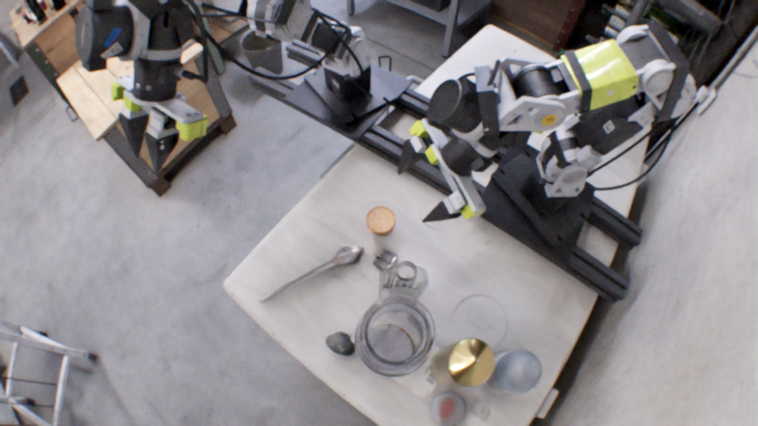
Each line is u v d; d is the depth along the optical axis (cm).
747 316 26.4
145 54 28.4
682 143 72.7
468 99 38.4
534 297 58.7
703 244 44.6
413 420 50.2
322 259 62.2
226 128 181.5
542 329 56.1
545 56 88.4
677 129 80.0
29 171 178.9
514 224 59.9
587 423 47.9
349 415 124.5
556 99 35.2
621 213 66.1
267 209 163.9
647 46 30.2
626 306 61.8
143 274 148.7
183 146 161.8
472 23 231.8
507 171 63.8
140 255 152.9
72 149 185.2
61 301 140.2
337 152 177.8
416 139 52.1
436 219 51.1
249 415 123.3
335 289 59.8
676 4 62.5
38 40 115.7
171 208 164.4
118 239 156.6
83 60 24.3
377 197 67.6
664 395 34.4
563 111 35.6
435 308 58.3
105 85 129.8
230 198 166.6
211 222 160.9
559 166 48.0
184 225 160.2
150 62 30.1
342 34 54.9
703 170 55.3
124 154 132.4
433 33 224.1
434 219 51.5
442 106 39.9
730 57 54.9
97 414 117.1
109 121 118.9
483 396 51.5
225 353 134.4
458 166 47.2
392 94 72.1
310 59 81.2
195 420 120.9
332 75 67.0
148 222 160.9
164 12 27.6
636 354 47.9
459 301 58.8
